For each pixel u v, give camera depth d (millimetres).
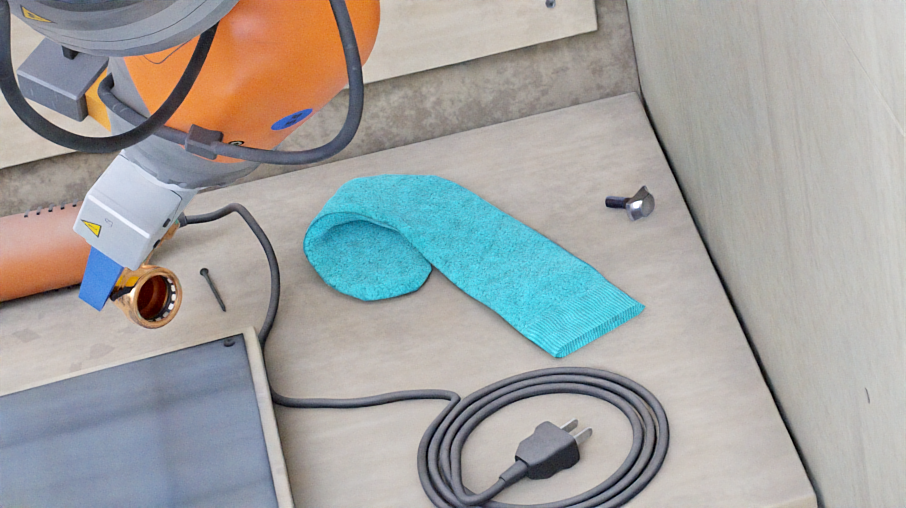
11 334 1646
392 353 1558
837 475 1322
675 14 1519
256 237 1697
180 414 1498
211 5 1094
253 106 1239
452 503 1421
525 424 1476
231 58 1209
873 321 1122
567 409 1482
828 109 1110
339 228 1669
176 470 1453
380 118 1758
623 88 1781
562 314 1549
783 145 1247
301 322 1603
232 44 1206
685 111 1576
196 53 1176
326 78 1246
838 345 1226
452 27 1716
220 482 1436
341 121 1754
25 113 1000
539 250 1613
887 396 1131
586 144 1728
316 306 1615
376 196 1675
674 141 1665
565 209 1664
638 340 1528
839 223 1148
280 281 1647
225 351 1545
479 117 1772
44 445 1494
